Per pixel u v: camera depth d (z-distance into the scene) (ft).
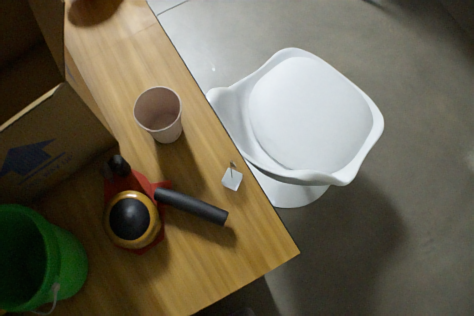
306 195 5.516
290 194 5.514
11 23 2.489
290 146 4.218
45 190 2.468
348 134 4.215
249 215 2.466
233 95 3.861
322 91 4.337
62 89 1.758
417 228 5.380
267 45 6.285
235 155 2.584
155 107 2.534
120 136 2.626
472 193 5.525
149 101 2.444
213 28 6.390
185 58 6.215
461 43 6.376
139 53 2.823
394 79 6.113
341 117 4.252
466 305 4.992
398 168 5.659
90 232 2.427
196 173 2.548
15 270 2.172
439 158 5.703
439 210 5.455
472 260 5.203
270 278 5.199
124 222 2.255
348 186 5.582
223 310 5.066
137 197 2.327
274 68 4.519
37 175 2.241
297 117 4.270
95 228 2.436
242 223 2.451
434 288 5.099
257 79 4.502
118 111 2.682
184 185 2.525
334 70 4.599
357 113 4.276
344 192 5.556
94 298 2.297
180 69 2.778
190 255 2.390
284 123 4.267
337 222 5.426
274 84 4.407
